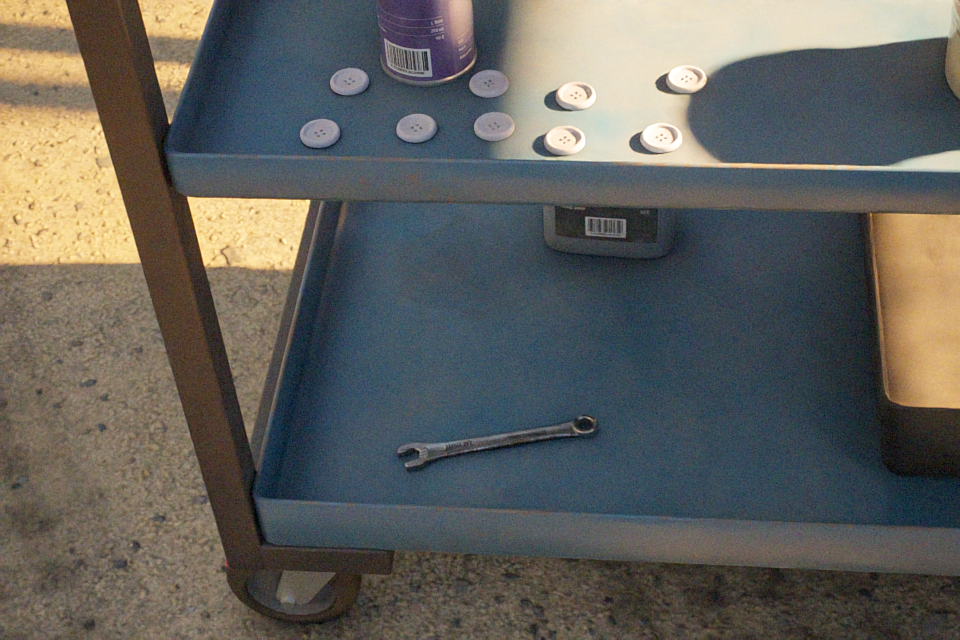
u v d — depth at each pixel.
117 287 1.586
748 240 1.340
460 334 1.284
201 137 0.949
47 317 1.563
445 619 1.303
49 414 1.477
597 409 1.223
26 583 1.350
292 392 1.227
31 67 1.840
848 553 1.097
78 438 1.455
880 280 1.294
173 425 1.460
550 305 1.301
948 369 1.226
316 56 0.998
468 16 0.956
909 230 1.332
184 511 1.392
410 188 0.894
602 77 0.968
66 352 1.530
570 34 0.999
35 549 1.373
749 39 0.986
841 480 1.165
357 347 1.281
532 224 1.367
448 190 0.893
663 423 1.210
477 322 1.292
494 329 1.286
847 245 1.329
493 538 1.122
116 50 0.844
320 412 1.236
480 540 1.126
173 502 1.400
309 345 1.279
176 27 1.878
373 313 1.306
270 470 1.164
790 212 1.360
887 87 0.947
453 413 1.228
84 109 1.782
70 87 1.810
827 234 1.339
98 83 0.861
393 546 1.140
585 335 1.276
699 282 1.309
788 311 1.282
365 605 1.316
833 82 0.953
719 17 1.003
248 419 1.460
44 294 1.585
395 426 1.223
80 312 1.565
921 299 1.277
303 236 1.379
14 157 1.732
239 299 1.566
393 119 0.952
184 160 0.895
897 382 1.220
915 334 1.252
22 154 1.734
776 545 1.098
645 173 0.871
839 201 0.872
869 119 0.928
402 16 0.938
